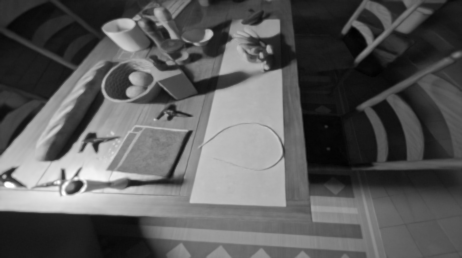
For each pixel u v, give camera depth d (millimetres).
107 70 603
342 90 1467
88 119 516
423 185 1061
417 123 491
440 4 2052
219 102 539
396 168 506
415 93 1440
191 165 437
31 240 637
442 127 1269
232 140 469
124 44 631
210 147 460
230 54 659
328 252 895
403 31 1854
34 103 740
